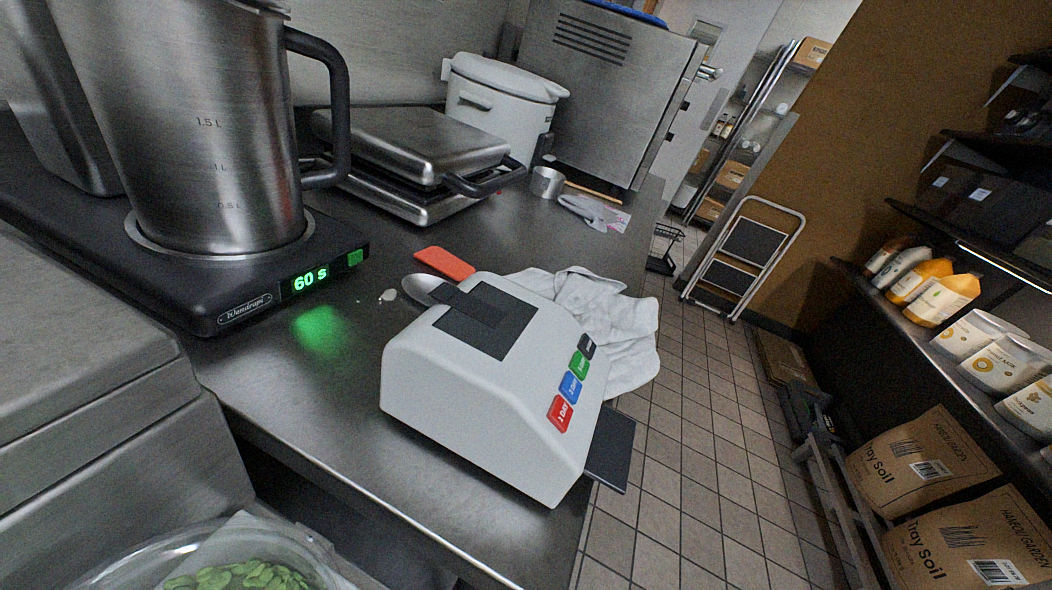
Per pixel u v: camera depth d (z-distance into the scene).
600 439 0.302
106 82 0.234
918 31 1.713
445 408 0.258
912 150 1.915
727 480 1.471
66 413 0.127
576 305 0.487
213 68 0.245
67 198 0.331
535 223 0.726
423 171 0.497
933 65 1.746
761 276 2.497
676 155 3.600
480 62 0.744
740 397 1.934
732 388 1.977
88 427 0.134
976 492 1.283
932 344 1.391
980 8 1.616
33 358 0.125
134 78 0.232
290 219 0.351
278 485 0.634
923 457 1.262
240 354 0.311
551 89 0.780
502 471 0.270
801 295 2.460
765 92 3.700
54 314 0.139
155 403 0.153
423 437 0.299
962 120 1.798
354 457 0.271
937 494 1.219
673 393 1.802
